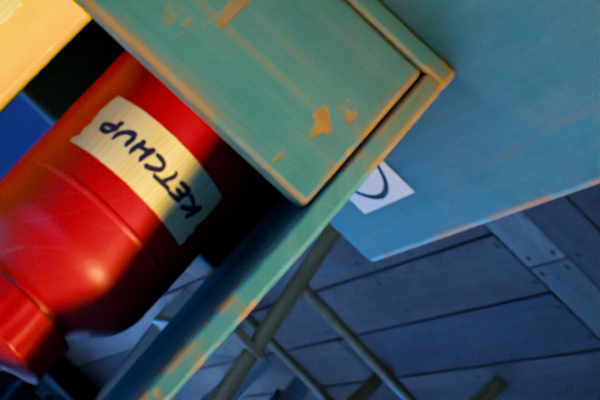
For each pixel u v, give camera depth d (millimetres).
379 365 2698
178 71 398
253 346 2599
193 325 410
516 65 399
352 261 2853
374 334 3108
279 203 499
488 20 391
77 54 511
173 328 464
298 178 402
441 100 445
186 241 434
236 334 2585
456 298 2636
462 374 2928
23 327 413
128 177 419
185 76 398
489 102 426
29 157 430
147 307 436
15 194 420
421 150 481
